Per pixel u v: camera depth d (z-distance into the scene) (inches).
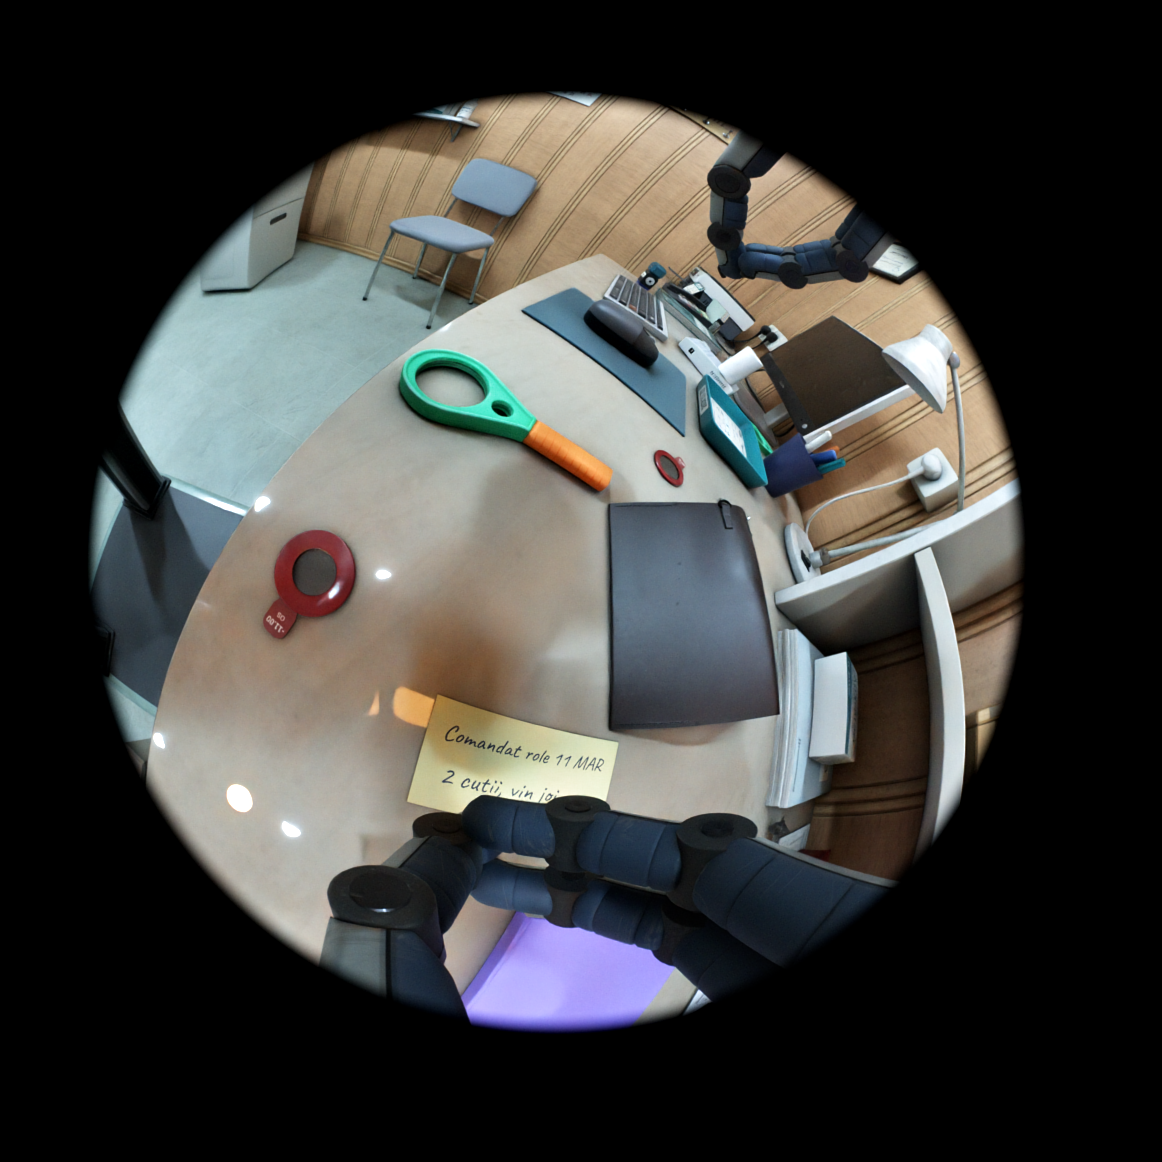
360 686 4.25
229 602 3.36
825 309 24.14
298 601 4.01
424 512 5.83
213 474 22.31
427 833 2.23
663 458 11.12
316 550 4.52
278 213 17.77
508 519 6.77
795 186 16.33
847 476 18.54
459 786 4.39
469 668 5.32
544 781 5.14
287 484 4.47
